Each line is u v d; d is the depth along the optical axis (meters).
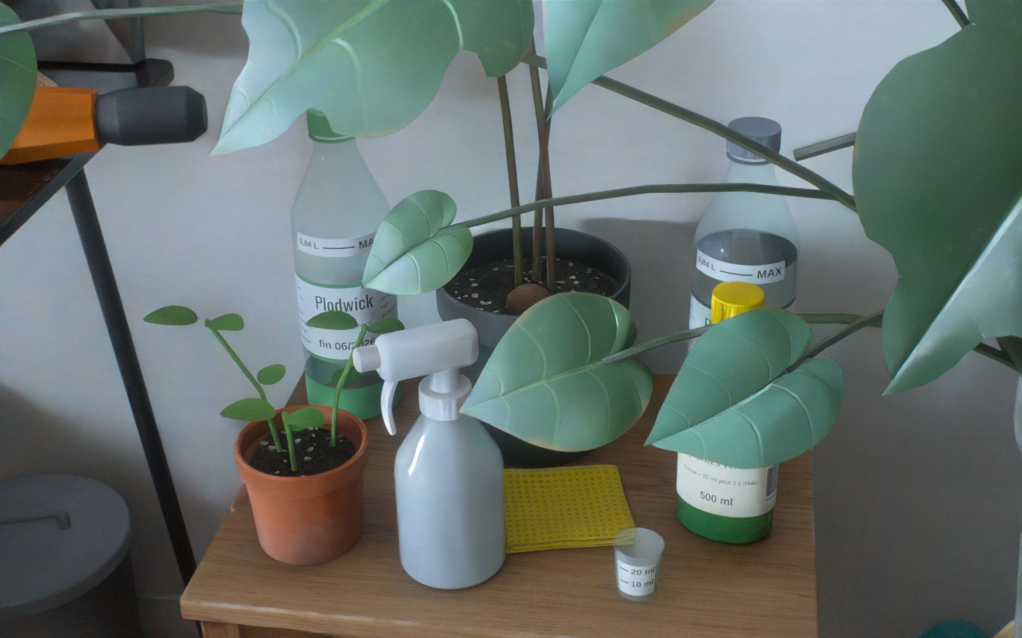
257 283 1.356
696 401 0.654
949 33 1.142
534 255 1.177
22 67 0.767
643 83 1.202
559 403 0.752
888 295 1.260
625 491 1.153
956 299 0.507
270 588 1.057
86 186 1.151
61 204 1.348
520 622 1.020
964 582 1.393
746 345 0.639
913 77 0.489
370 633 1.032
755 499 1.069
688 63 1.187
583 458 1.194
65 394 1.455
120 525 1.347
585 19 0.594
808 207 1.232
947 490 1.346
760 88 1.188
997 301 0.498
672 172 1.236
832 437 1.338
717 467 1.060
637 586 1.029
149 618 1.574
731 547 1.089
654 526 1.113
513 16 0.532
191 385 1.425
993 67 0.479
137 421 1.263
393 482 1.170
